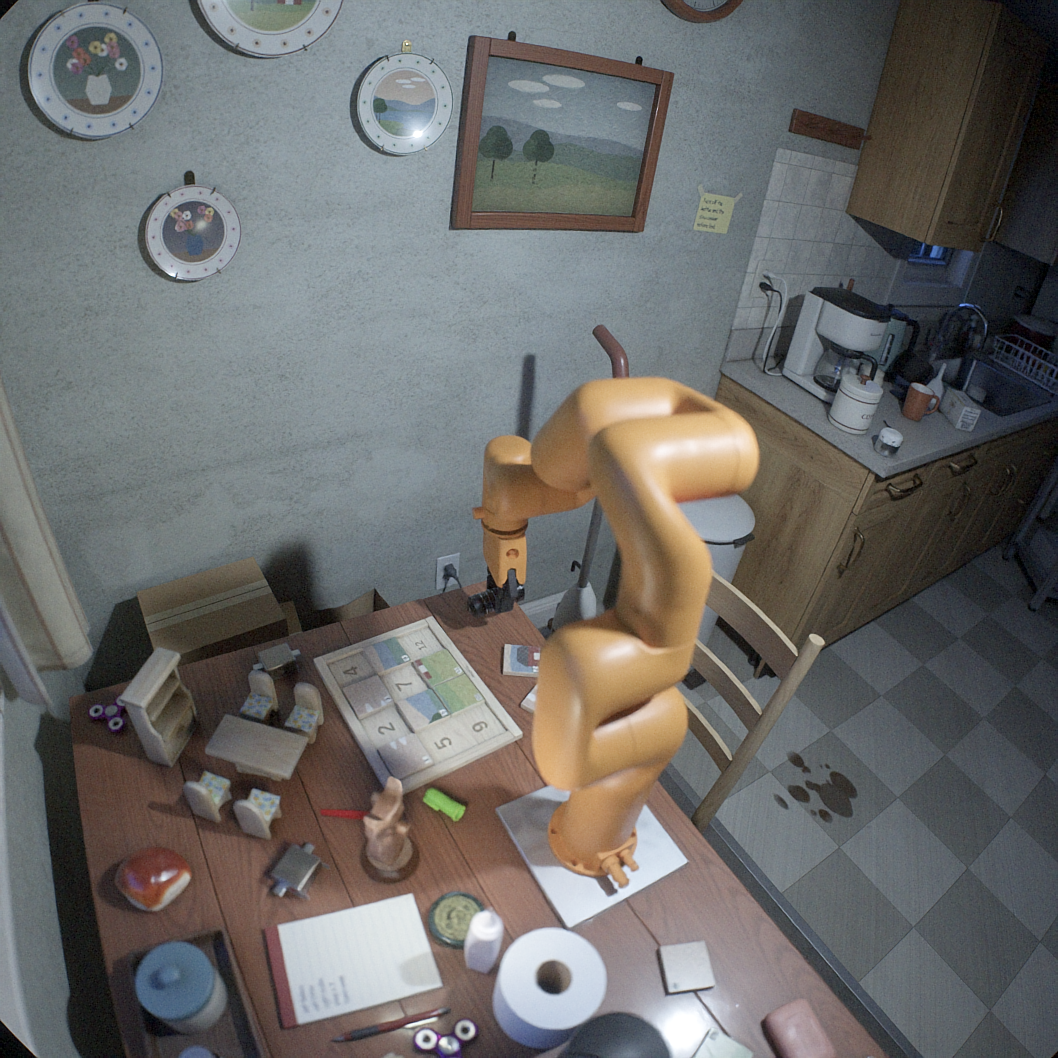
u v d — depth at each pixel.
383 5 1.001
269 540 1.526
